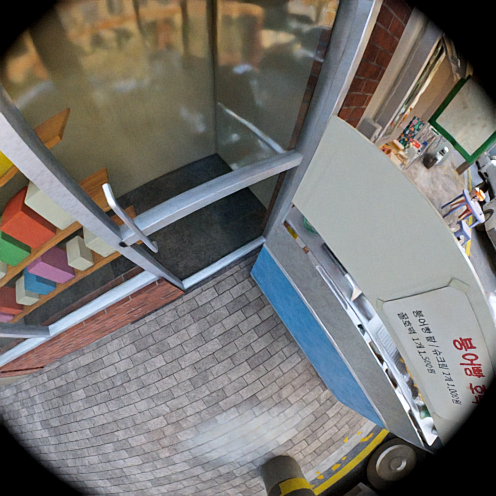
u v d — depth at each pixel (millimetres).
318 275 556
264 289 1237
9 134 133
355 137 237
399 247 251
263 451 875
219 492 644
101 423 872
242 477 739
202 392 1125
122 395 1040
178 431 945
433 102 963
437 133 1665
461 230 1459
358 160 257
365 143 227
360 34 118
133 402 1025
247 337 1342
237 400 1104
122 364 1168
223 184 665
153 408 1023
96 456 676
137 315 1267
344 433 896
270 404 1086
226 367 1228
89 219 397
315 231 592
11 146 148
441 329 189
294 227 602
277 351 1291
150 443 857
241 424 1004
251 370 1221
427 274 208
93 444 739
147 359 1214
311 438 911
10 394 704
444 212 2132
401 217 227
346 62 166
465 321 139
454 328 160
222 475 748
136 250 660
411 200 199
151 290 995
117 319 1081
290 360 1255
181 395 1101
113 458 708
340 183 320
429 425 234
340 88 205
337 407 1032
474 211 1339
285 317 1110
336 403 1052
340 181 317
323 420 986
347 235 367
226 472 766
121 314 1043
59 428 724
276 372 1212
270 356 1273
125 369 1152
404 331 283
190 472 747
